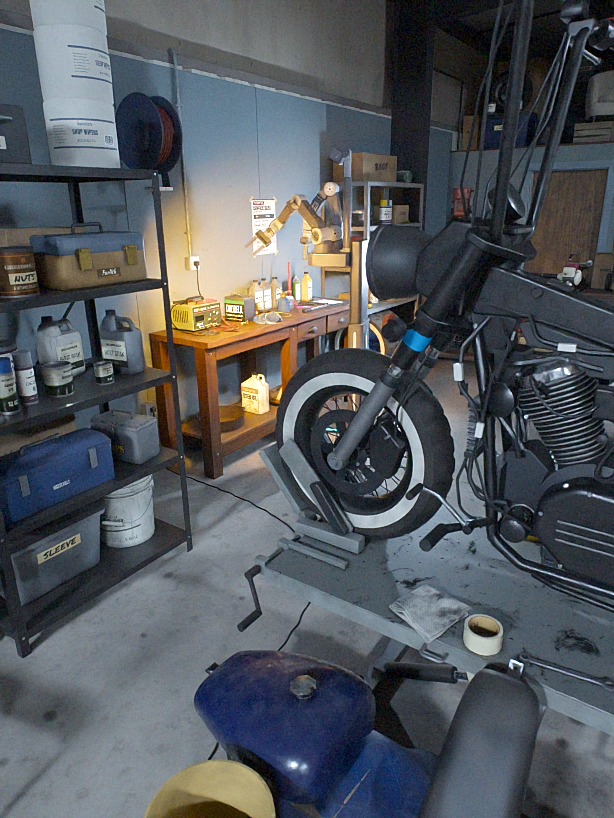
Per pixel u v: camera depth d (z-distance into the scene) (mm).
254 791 1406
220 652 2270
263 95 4127
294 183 4593
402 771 1608
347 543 1882
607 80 6549
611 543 1329
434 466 1685
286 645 2302
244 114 4007
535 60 6645
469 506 3336
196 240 3853
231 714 1577
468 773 1237
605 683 1352
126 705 2034
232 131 3943
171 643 2320
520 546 1905
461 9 5081
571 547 1386
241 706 1582
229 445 3764
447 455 1686
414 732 1917
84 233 2332
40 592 2432
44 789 1744
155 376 2586
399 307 6229
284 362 4175
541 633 1521
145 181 3439
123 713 2002
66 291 2184
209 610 2506
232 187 4038
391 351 5103
